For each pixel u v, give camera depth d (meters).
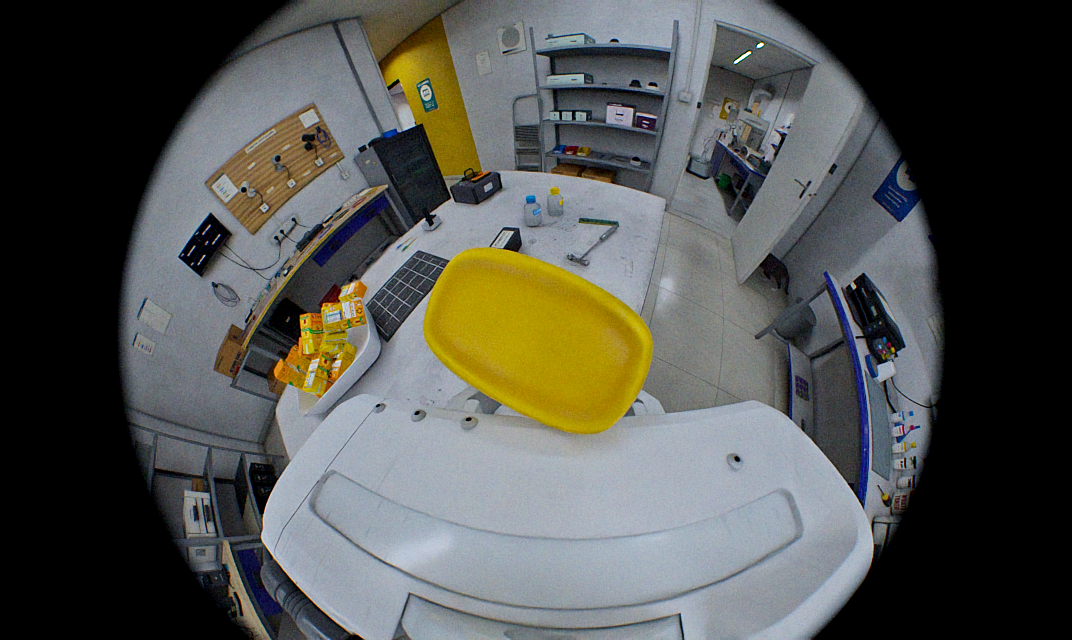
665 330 1.176
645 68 0.704
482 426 0.060
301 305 1.304
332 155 0.920
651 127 1.028
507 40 0.787
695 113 0.829
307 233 1.058
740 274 1.243
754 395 0.862
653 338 1.162
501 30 0.682
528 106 1.488
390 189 1.363
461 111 1.746
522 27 0.634
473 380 0.051
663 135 1.179
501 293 0.051
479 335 0.052
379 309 0.506
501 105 1.558
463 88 1.418
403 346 0.436
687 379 1.009
